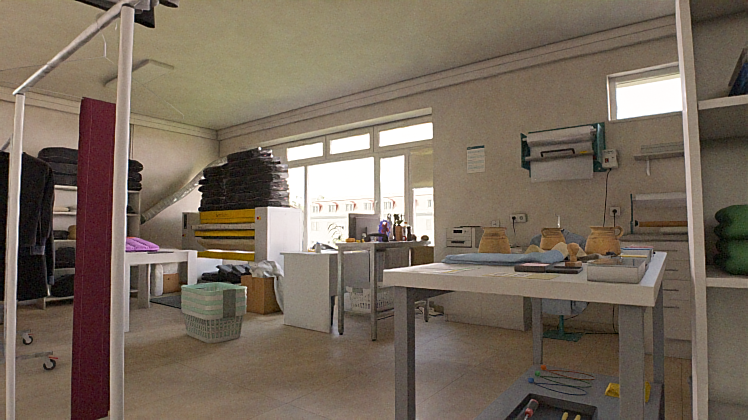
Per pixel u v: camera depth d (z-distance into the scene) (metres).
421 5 3.419
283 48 4.216
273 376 2.696
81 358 0.870
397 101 5.299
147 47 4.128
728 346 1.049
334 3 3.381
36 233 2.789
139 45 4.078
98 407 0.892
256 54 4.351
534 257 1.120
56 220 5.356
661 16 3.544
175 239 6.921
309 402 2.281
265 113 6.549
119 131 0.849
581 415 1.412
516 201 4.342
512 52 4.332
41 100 5.436
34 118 5.414
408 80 5.131
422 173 5.340
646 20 3.620
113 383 0.821
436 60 4.545
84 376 0.873
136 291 5.867
